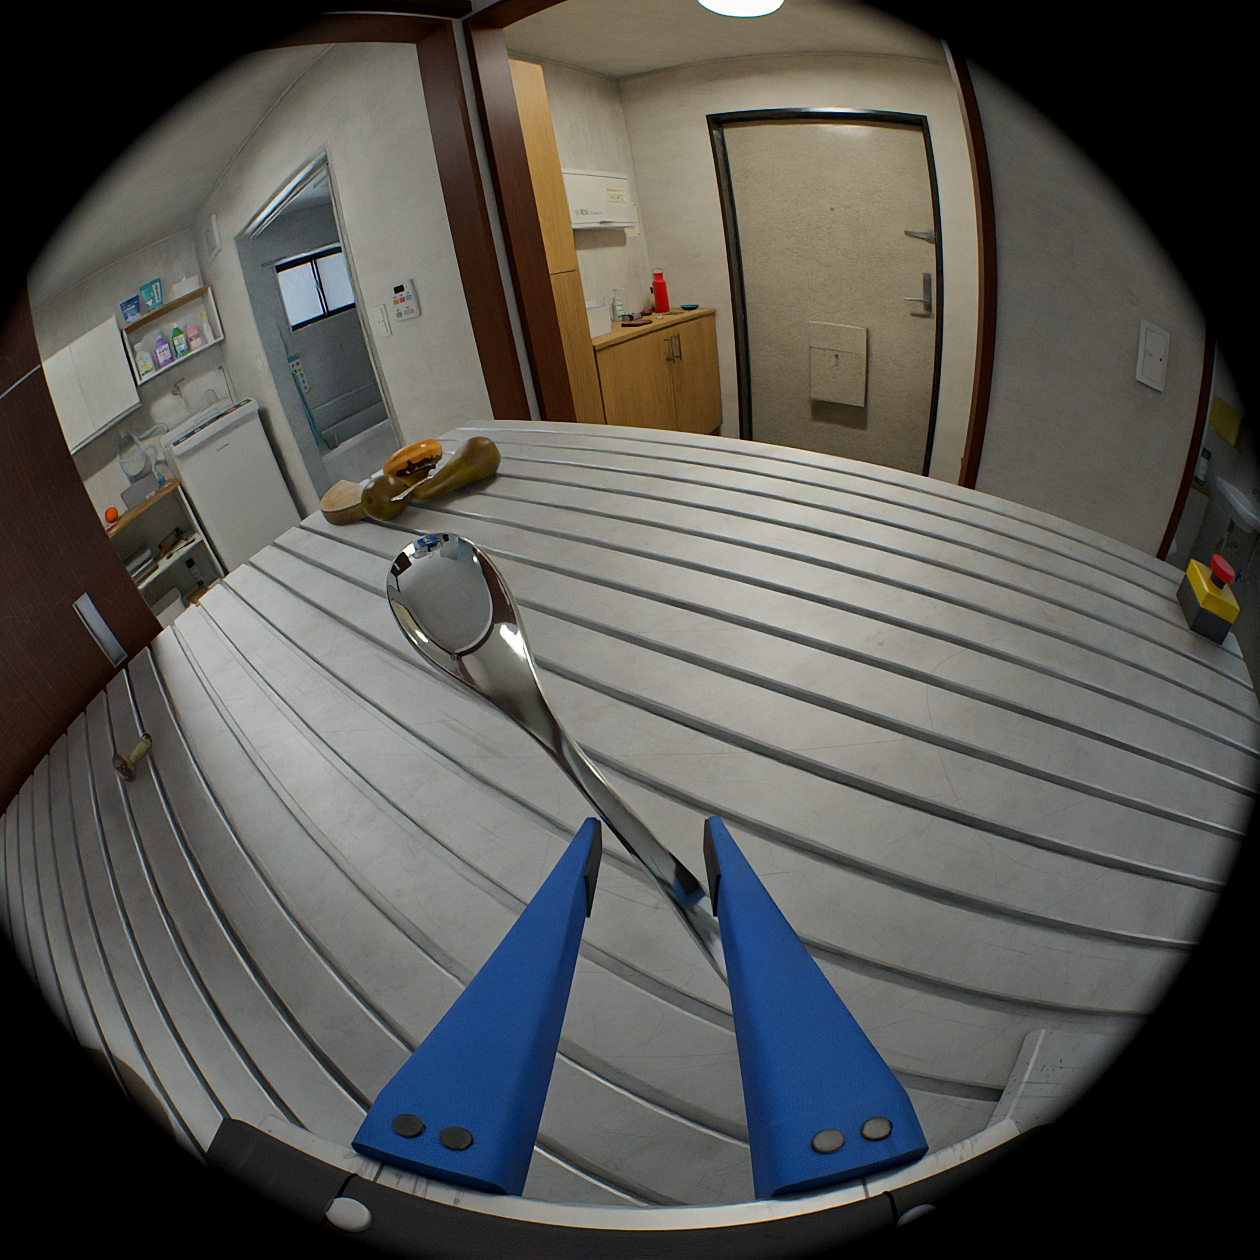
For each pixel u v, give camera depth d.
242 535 2.367
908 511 0.473
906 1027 0.150
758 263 2.118
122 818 0.290
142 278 1.507
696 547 0.469
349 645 0.434
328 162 0.970
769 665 0.346
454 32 0.504
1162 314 0.289
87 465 1.701
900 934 0.189
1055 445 0.602
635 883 0.243
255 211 1.278
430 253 1.093
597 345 1.675
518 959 0.081
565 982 0.082
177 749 0.355
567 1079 0.163
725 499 0.532
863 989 0.173
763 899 0.098
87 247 0.865
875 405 2.281
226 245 1.536
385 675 0.396
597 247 1.975
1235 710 0.173
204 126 0.665
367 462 2.789
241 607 0.531
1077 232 0.328
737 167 1.764
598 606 0.423
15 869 0.213
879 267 1.772
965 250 1.366
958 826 0.224
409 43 0.560
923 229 1.492
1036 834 0.202
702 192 1.877
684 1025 0.180
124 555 2.088
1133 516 0.542
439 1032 0.059
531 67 0.876
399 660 0.426
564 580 0.458
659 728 0.320
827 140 1.411
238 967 0.202
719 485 0.561
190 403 2.199
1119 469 0.524
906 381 2.087
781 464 0.586
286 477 2.662
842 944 0.195
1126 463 0.506
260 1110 0.126
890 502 0.496
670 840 0.260
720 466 0.601
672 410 2.259
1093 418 0.517
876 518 0.470
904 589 0.392
